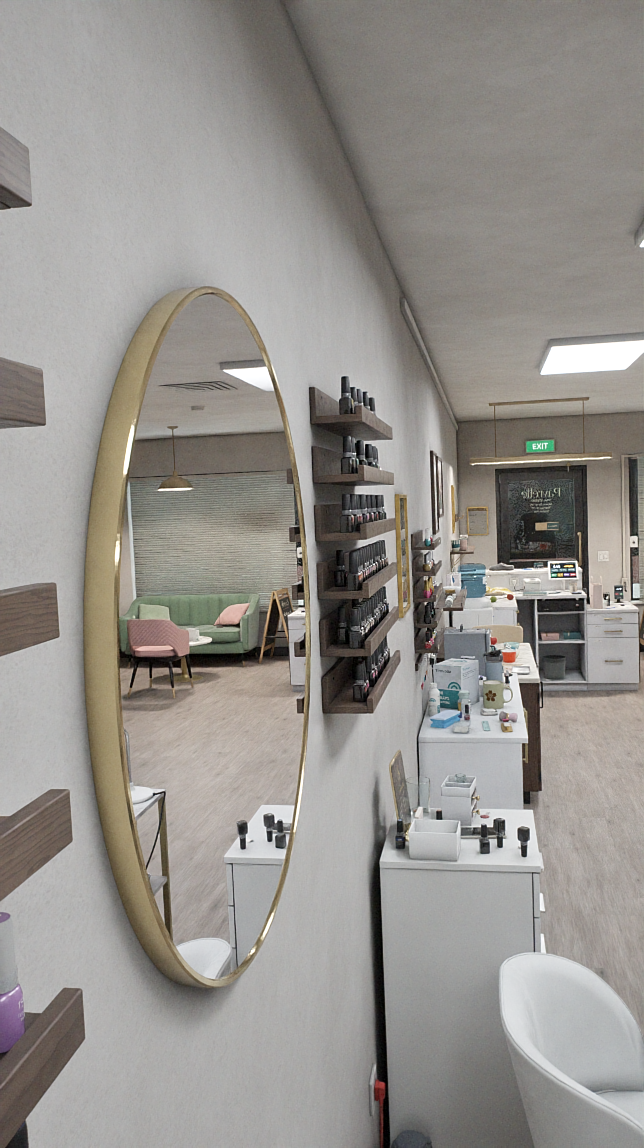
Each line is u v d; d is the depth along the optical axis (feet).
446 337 16.430
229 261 3.975
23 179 1.522
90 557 2.468
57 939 2.257
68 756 2.342
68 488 2.384
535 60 6.100
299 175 5.587
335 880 6.153
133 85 2.915
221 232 3.864
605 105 6.855
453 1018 7.716
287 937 4.711
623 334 16.835
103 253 2.647
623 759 20.453
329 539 5.749
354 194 8.044
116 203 2.752
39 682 2.203
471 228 9.846
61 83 2.408
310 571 5.587
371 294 9.086
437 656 17.907
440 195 8.734
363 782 7.594
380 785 8.717
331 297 6.655
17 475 2.126
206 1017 3.381
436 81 6.347
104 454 2.562
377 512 6.944
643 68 6.280
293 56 5.504
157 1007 2.901
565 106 6.844
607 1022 6.733
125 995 2.656
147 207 3.009
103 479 2.529
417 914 7.697
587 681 27.591
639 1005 10.645
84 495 2.478
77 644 2.411
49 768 2.241
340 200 7.219
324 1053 5.606
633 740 21.978
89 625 2.442
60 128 2.395
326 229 6.519
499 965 7.609
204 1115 3.327
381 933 8.486
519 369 20.981
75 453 2.430
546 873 14.468
